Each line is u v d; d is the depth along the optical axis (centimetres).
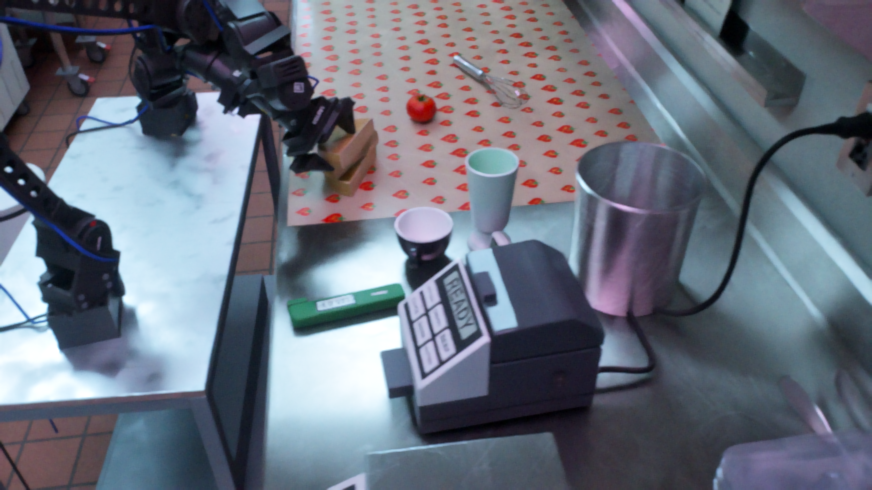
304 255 112.7
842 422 87.1
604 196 106.6
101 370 109.0
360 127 125.3
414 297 89.5
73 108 338.0
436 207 121.7
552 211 120.5
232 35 109.0
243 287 192.6
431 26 180.0
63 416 107.2
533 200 122.8
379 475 72.1
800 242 103.3
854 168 87.2
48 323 108.9
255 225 266.8
